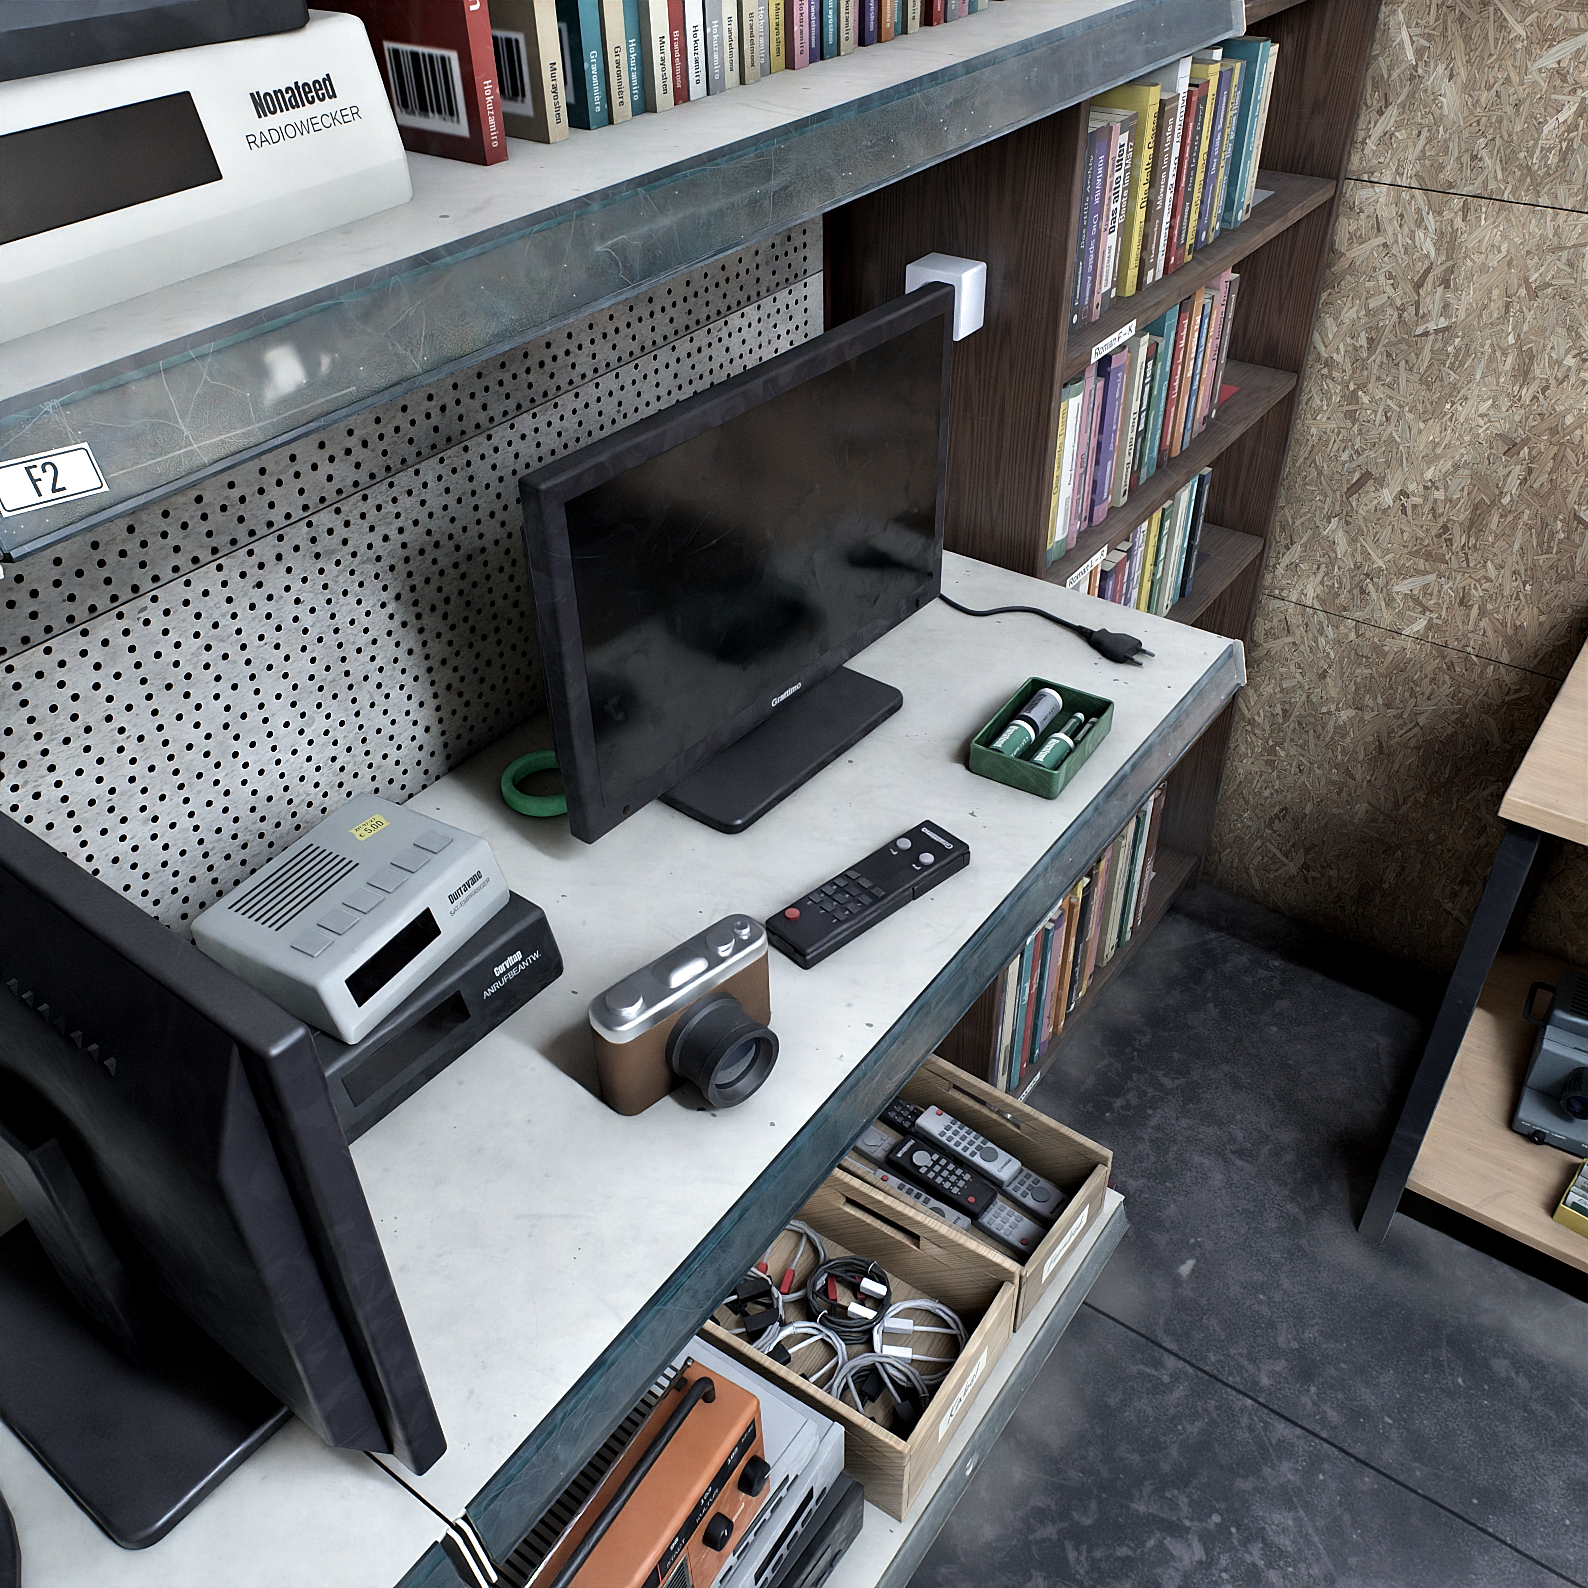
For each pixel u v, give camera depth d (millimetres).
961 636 1354
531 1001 986
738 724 1139
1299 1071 2258
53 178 479
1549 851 2128
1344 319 1961
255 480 950
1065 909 2044
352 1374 630
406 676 1126
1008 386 1381
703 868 1094
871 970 1003
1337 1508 1718
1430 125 1780
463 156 649
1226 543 2153
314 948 879
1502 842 1580
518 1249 828
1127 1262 1992
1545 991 2195
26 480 440
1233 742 2423
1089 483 1614
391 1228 842
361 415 1002
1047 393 1359
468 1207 852
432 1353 777
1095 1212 1810
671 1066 896
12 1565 681
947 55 819
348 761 1107
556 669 957
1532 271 1795
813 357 1037
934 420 1200
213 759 1001
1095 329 1437
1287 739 2356
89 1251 696
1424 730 2202
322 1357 608
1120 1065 2276
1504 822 2201
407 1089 916
